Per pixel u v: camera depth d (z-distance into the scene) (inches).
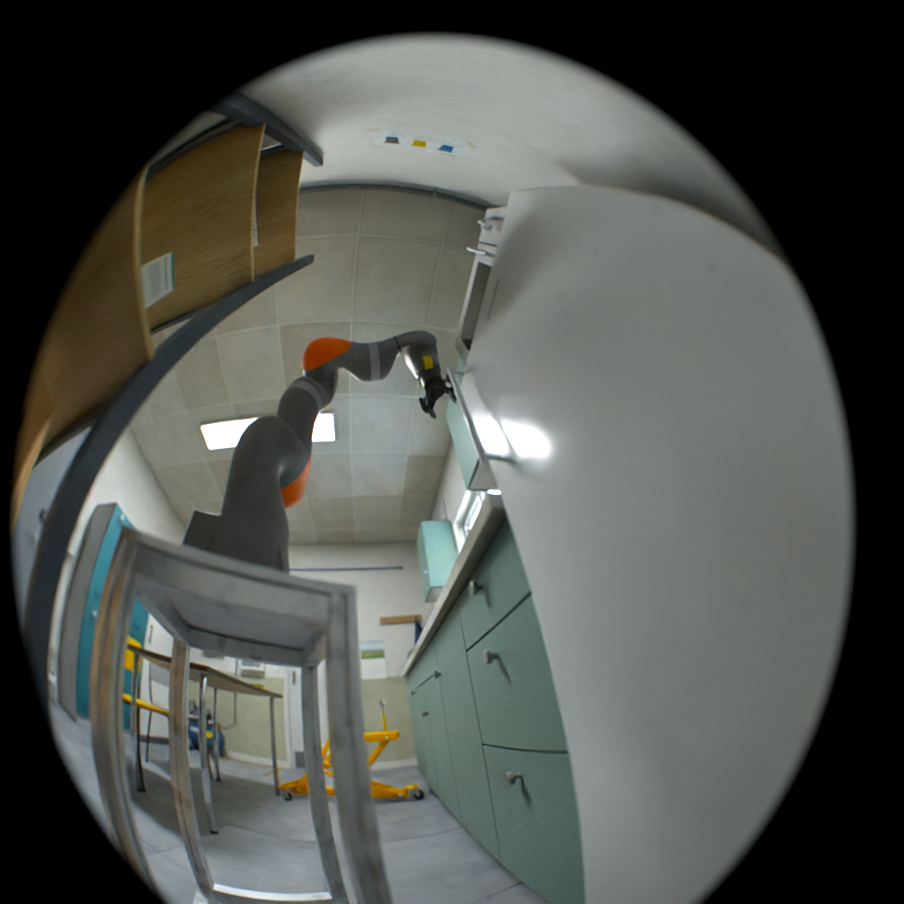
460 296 63.46
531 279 12.48
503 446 18.25
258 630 17.11
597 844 5.91
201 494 95.87
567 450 11.77
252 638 18.65
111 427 4.14
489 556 23.21
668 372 5.73
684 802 3.04
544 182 16.37
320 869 17.18
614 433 8.75
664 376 5.94
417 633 123.56
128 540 6.94
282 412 25.61
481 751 23.20
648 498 7.35
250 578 11.18
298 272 48.69
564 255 9.20
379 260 52.18
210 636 16.89
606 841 5.52
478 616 25.50
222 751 71.09
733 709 2.82
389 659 118.92
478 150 13.20
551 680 13.93
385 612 131.27
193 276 10.46
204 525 14.79
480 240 21.67
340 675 11.42
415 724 68.52
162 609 10.53
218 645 17.04
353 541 146.32
